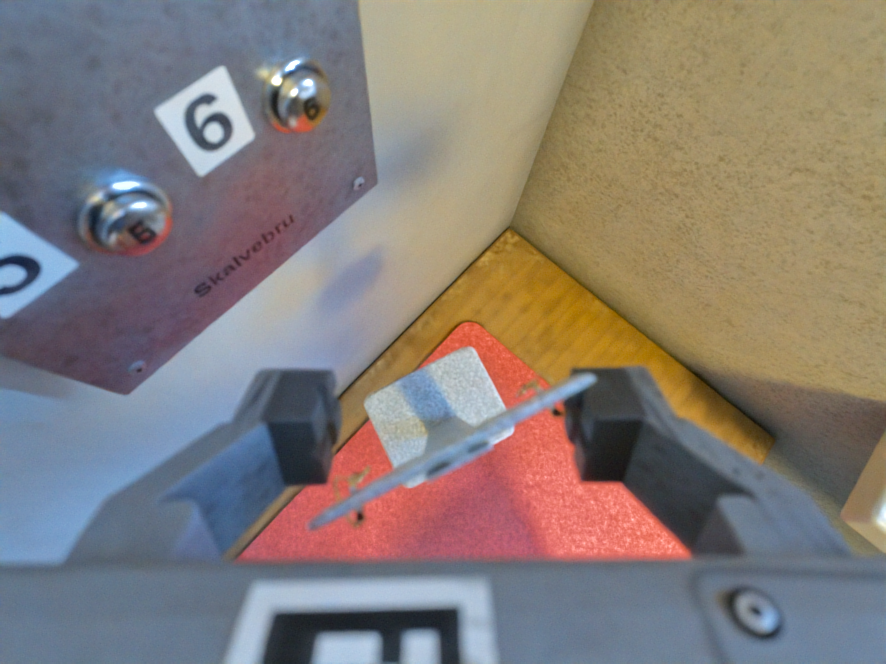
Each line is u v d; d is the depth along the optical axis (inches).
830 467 17.97
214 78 4.03
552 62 12.10
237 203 5.30
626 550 16.77
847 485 18.04
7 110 3.06
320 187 6.34
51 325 4.47
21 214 3.57
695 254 15.00
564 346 19.32
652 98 12.24
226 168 4.83
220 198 5.05
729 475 2.72
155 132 3.96
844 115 9.66
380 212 10.24
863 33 8.59
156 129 3.95
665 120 12.43
